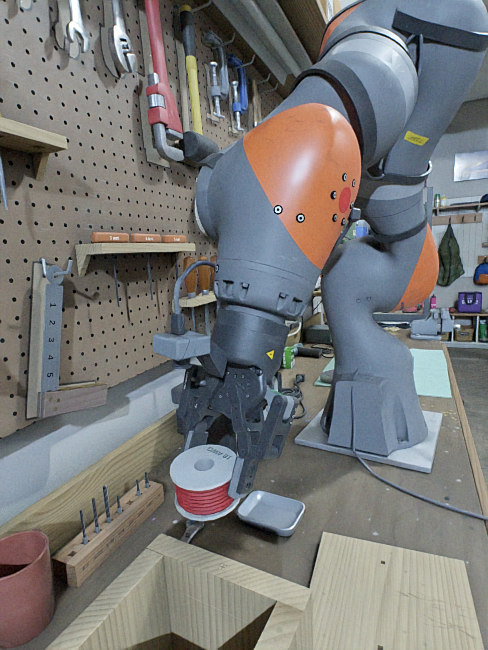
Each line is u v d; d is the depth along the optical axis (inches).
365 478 28.94
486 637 16.83
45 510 22.46
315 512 25.47
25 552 19.71
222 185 14.45
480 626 17.33
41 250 21.83
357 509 25.55
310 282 14.35
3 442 21.97
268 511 25.59
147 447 31.00
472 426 113.48
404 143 24.03
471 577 19.89
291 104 17.48
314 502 26.48
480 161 192.59
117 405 30.38
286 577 20.50
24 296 20.95
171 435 34.05
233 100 43.67
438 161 200.49
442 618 17.14
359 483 28.36
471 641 16.08
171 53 32.65
